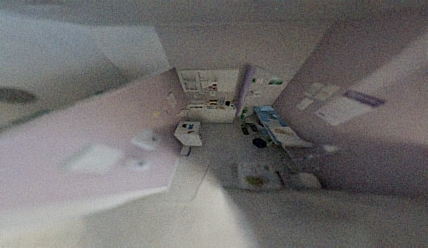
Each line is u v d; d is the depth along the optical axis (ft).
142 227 4.347
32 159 1.457
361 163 3.621
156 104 4.440
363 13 3.534
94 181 2.199
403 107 2.812
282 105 8.000
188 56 5.813
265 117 7.862
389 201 2.346
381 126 3.186
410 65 2.713
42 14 3.283
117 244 3.974
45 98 3.786
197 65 6.272
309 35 4.892
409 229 1.009
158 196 5.259
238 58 5.874
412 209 1.686
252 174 4.055
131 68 6.503
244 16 3.742
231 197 2.548
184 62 6.119
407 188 2.746
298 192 3.699
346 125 4.045
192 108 8.297
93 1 2.453
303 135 6.048
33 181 1.466
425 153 2.512
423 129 2.538
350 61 3.935
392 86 2.990
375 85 3.311
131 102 3.140
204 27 4.682
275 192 3.606
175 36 4.996
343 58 4.154
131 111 3.142
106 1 2.461
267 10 3.176
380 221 1.195
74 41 4.547
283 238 0.825
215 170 6.353
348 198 2.503
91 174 2.146
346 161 4.039
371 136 3.390
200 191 5.425
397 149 2.901
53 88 3.970
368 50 3.468
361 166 3.620
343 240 0.716
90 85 5.131
